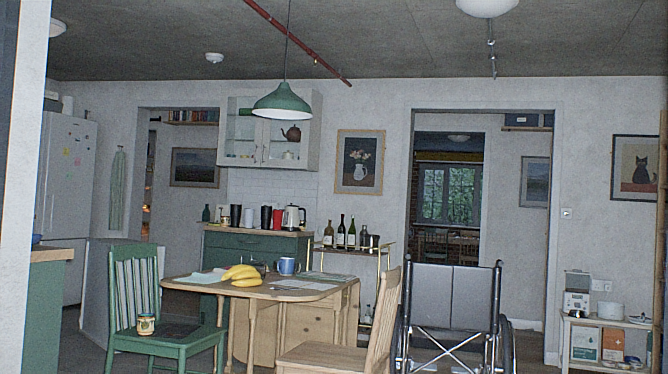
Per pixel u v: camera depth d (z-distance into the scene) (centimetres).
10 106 142.2
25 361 204.3
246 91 499.0
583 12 309.2
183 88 553.2
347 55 426.2
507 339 284.4
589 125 442.2
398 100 488.7
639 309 424.5
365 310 486.6
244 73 507.5
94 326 431.7
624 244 430.1
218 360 297.6
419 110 492.4
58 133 512.5
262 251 516.2
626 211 431.0
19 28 147.1
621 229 431.3
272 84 525.0
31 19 150.6
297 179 511.1
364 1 312.8
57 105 535.5
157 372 361.5
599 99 441.2
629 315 421.0
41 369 211.6
